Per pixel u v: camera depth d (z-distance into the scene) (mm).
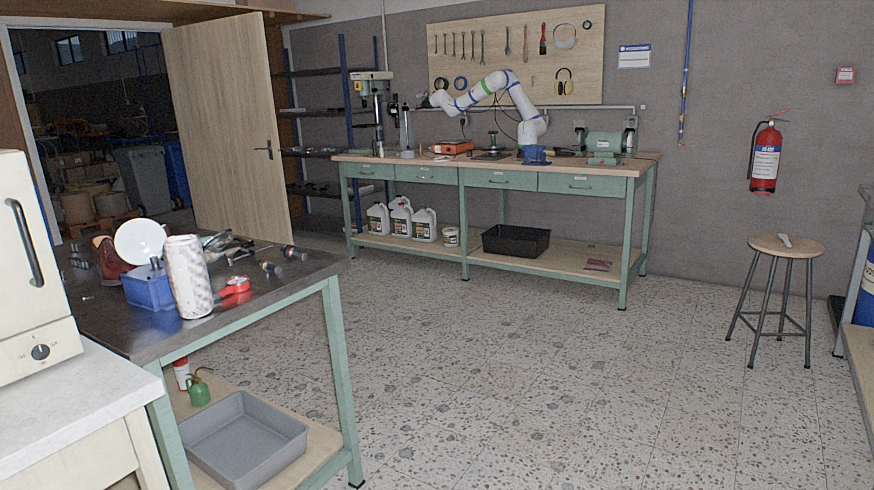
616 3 3234
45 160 8261
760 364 2435
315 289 1495
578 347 2701
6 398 867
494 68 3792
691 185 3318
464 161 3380
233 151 3932
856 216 2856
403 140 3914
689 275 3497
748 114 3016
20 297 900
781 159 2989
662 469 1814
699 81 3110
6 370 892
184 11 3688
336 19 4502
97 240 1544
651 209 3508
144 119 11206
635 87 3328
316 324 3118
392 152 3858
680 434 1990
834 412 2043
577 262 3396
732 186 3184
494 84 3363
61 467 811
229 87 3744
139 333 1108
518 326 2971
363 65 4491
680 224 3431
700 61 3073
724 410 2115
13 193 870
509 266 3456
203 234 1901
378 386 2436
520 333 2886
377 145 4209
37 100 14200
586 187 2987
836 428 1947
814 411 2060
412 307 3298
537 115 3476
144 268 1283
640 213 3558
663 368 2458
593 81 3430
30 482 771
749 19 2865
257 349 2840
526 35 3554
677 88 3191
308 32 4725
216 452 1723
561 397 2279
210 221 4333
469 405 2258
